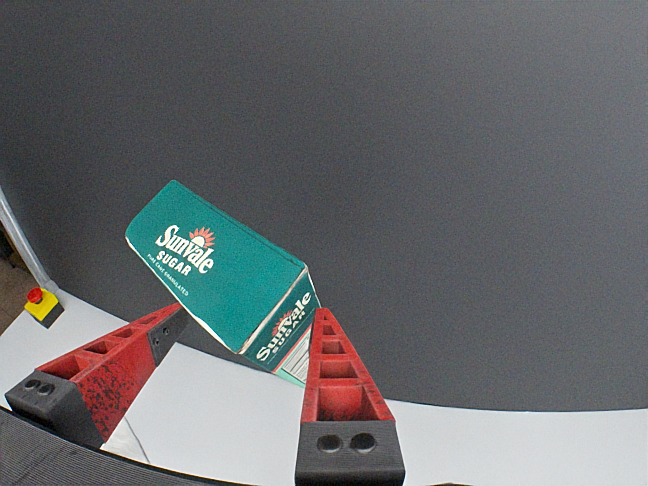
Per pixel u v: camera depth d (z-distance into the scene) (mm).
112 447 336
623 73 133
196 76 219
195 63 212
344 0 165
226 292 99
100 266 446
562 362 325
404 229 264
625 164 170
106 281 472
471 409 443
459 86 183
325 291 335
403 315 330
